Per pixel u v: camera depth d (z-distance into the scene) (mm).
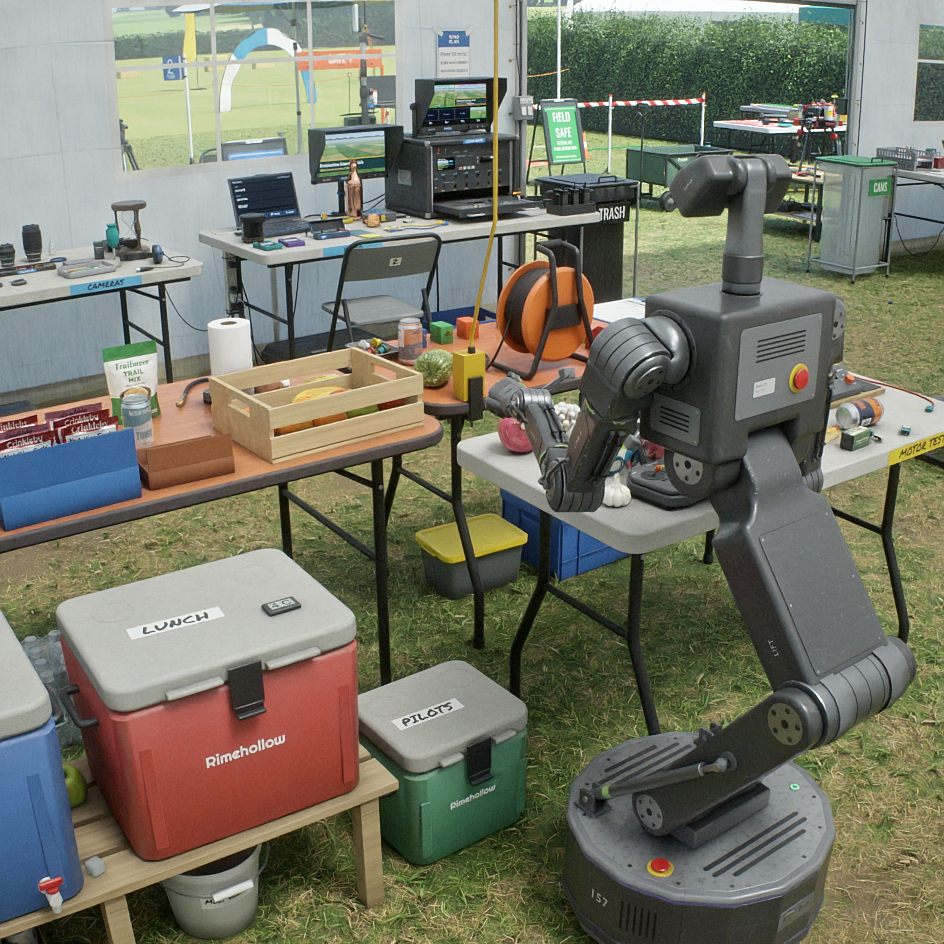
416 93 5304
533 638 3203
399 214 5465
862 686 1712
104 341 5179
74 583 3505
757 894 1884
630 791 1998
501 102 5462
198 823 1905
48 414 2256
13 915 1730
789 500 1791
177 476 2325
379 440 2571
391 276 4697
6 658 1760
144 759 1798
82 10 4636
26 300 4088
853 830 2390
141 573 3575
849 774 2580
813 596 1742
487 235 5211
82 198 4909
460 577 3388
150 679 1770
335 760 2032
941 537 3785
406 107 5712
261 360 5685
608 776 2205
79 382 5166
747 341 1666
